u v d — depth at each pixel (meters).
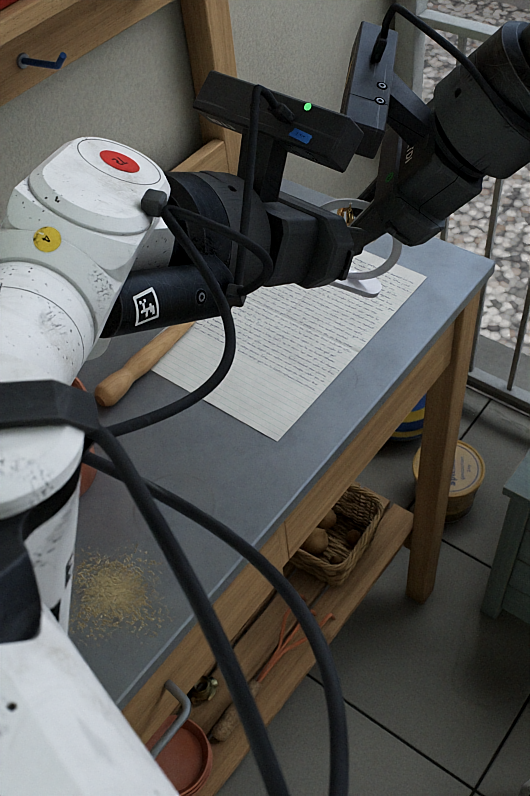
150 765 0.196
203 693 1.296
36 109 0.877
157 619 0.734
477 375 1.851
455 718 1.491
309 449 0.840
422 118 0.602
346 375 0.899
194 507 0.316
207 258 0.500
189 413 0.883
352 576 1.432
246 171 0.498
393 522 1.494
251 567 0.827
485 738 1.464
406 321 0.944
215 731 1.256
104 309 0.399
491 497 1.784
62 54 0.749
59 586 0.260
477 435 1.892
